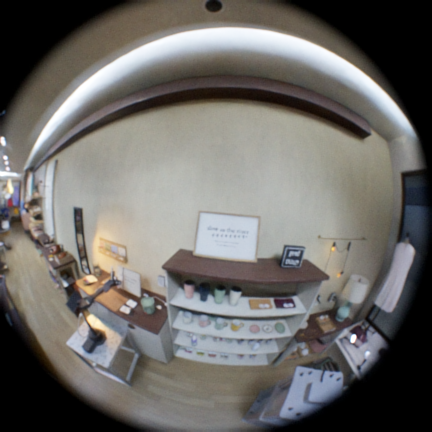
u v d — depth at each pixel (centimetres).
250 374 67.1
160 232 111.0
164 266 74.0
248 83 71.5
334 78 35.7
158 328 73.1
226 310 78.9
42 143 116.9
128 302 90.5
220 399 37.7
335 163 77.6
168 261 81.2
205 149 98.7
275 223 93.7
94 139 122.3
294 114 81.0
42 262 148.9
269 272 72.7
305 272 67.4
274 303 81.7
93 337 46.2
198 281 107.2
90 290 87.7
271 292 96.4
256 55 50.2
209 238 96.9
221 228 97.0
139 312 85.1
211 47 48.7
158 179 107.6
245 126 91.2
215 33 33.9
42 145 123.8
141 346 80.6
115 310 77.2
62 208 150.7
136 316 79.5
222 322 91.9
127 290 102.5
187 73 80.8
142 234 114.9
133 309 86.5
